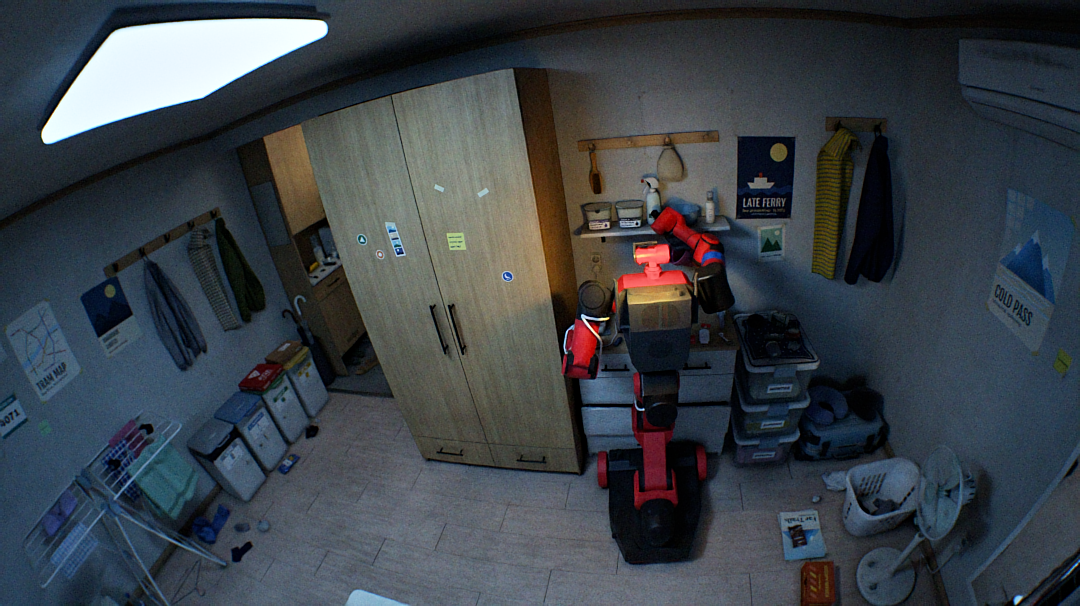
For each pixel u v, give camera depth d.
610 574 1.692
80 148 0.862
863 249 1.763
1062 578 0.248
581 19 1.696
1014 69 0.636
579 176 2.091
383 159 1.620
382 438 2.759
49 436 1.160
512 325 1.855
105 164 1.454
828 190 1.802
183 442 2.108
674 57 1.731
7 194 0.698
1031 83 0.580
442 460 2.523
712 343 1.880
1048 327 0.731
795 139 1.761
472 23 1.390
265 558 1.840
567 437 2.115
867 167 1.683
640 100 1.858
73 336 1.431
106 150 1.148
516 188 1.566
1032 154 0.757
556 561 1.802
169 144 2.009
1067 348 0.626
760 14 1.532
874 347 2.129
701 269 1.433
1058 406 0.635
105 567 1.240
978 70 0.814
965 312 1.247
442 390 2.146
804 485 1.861
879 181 1.623
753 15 1.544
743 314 2.152
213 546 1.869
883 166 1.612
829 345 2.196
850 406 1.975
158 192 2.055
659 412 1.389
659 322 1.293
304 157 3.044
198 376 2.325
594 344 1.478
